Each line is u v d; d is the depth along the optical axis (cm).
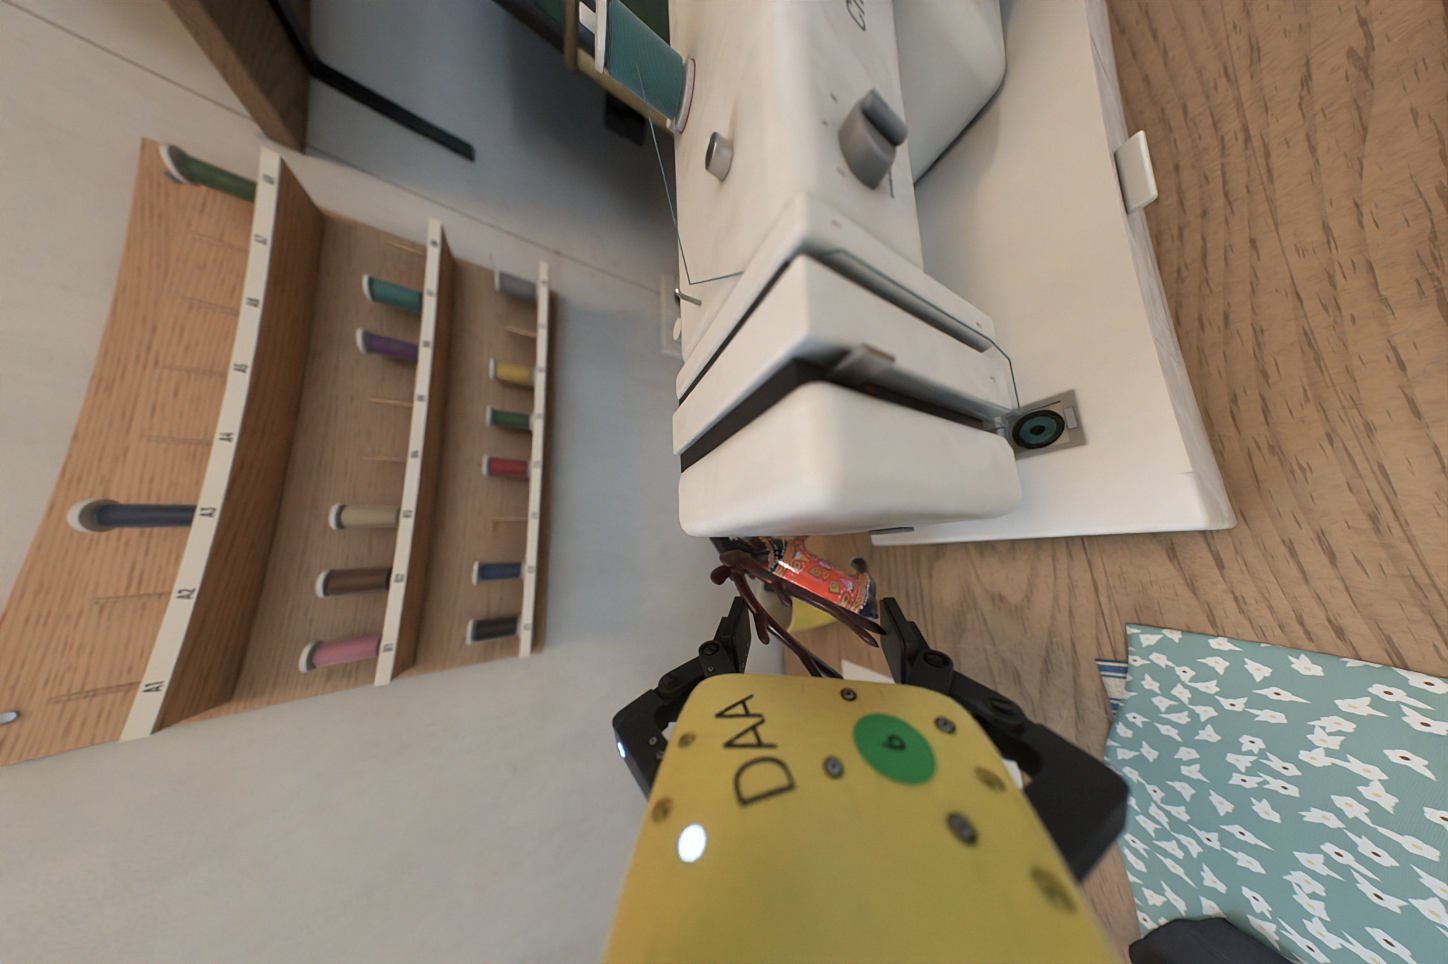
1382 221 17.3
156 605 27.8
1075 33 19.8
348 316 35.8
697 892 6.8
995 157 22.5
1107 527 17.2
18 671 25.5
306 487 32.2
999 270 21.7
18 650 25.6
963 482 10.9
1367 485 16.9
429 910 32.6
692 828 7.8
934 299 12.2
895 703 10.5
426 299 34.9
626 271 54.6
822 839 7.2
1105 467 17.3
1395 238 17.1
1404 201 17.1
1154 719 21.3
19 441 27.6
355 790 31.5
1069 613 24.4
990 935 6.0
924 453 10.0
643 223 58.0
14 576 26.6
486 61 49.4
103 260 30.7
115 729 26.5
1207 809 20.0
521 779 37.0
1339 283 17.8
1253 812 19.0
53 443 28.1
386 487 34.7
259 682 29.2
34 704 25.6
